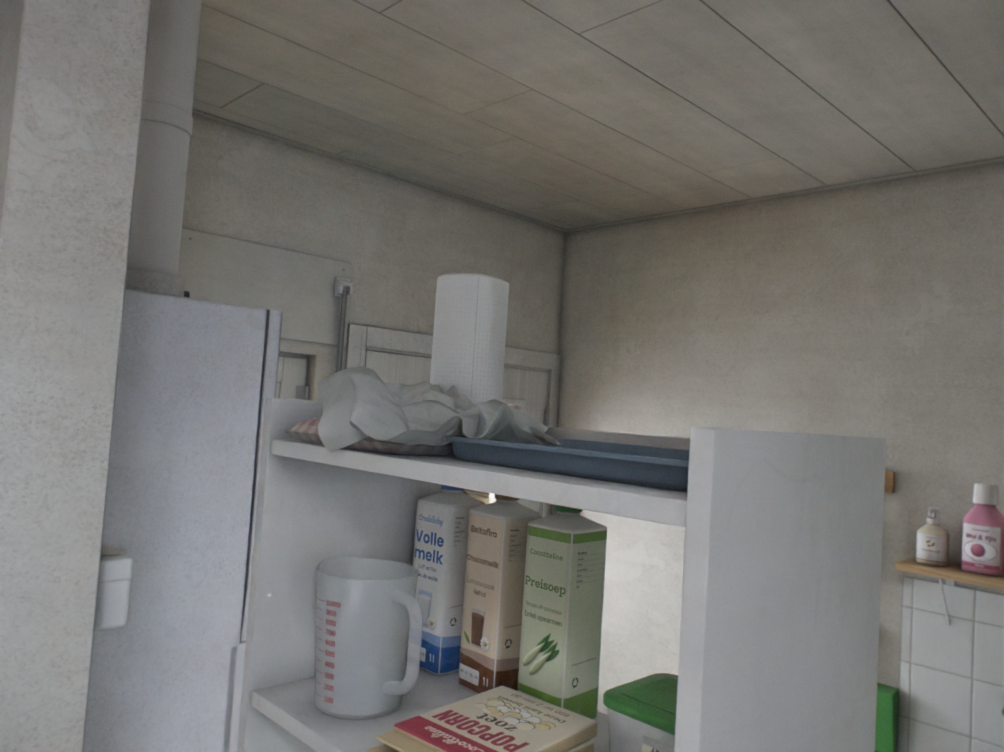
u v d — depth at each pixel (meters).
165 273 1.252
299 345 2.301
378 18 1.502
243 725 0.906
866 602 0.676
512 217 2.934
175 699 1.108
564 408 3.081
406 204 2.579
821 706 0.611
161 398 1.091
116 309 0.820
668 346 2.750
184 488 1.115
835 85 1.666
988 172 2.064
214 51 1.693
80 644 0.797
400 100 1.900
